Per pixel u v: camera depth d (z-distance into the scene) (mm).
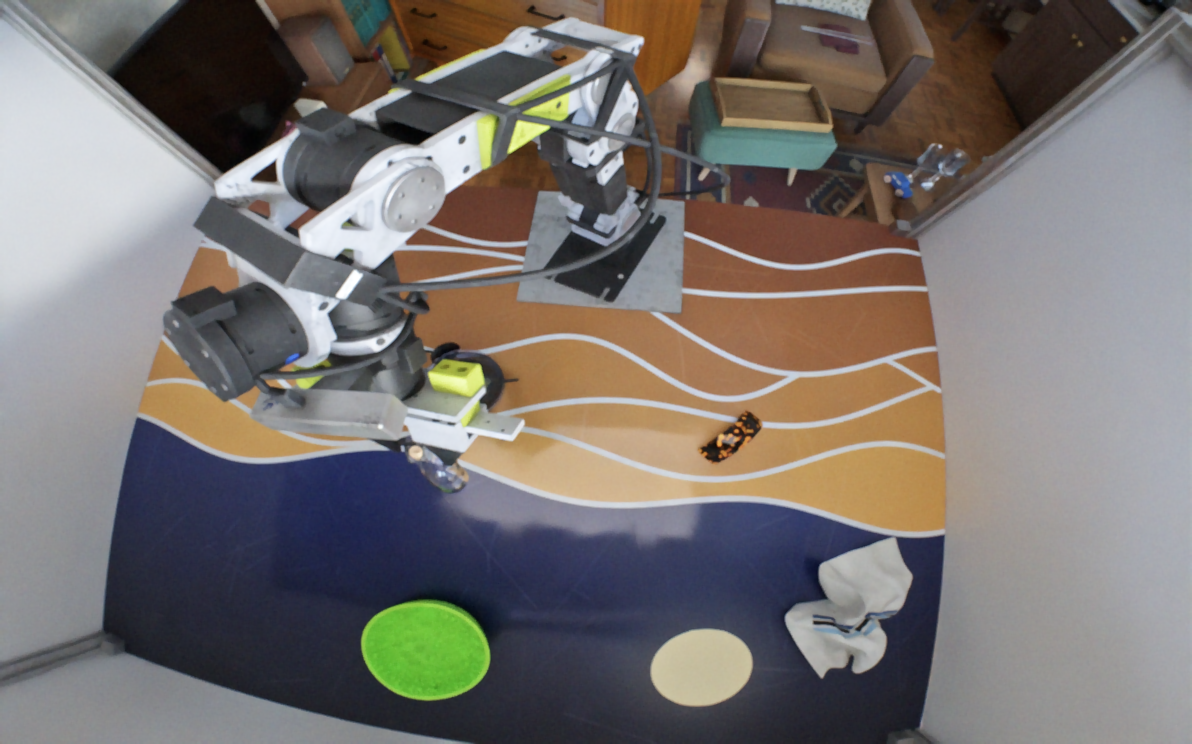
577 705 525
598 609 574
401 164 190
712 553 600
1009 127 1988
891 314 720
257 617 553
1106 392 383
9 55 331
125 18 773
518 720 516
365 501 619
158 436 640
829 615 513
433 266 741
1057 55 1606
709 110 1466
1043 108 1765
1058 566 392
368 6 1430
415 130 251
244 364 189
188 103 866
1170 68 277
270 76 1104
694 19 1428
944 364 676
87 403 553
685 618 569
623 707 524
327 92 1322
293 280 174
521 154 1821
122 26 775
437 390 312
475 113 221
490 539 605
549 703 526
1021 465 488
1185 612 238
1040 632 382
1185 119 276
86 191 505
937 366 690
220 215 180
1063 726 299
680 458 644
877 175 1301
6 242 403
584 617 570
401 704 519
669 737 507
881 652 480
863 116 1746
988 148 1919
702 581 587
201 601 555
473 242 756
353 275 200
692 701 527
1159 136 308
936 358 694
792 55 1507
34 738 268
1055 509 420
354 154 186
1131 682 256
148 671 486
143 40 686
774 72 1626
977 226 611
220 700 474
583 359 691
